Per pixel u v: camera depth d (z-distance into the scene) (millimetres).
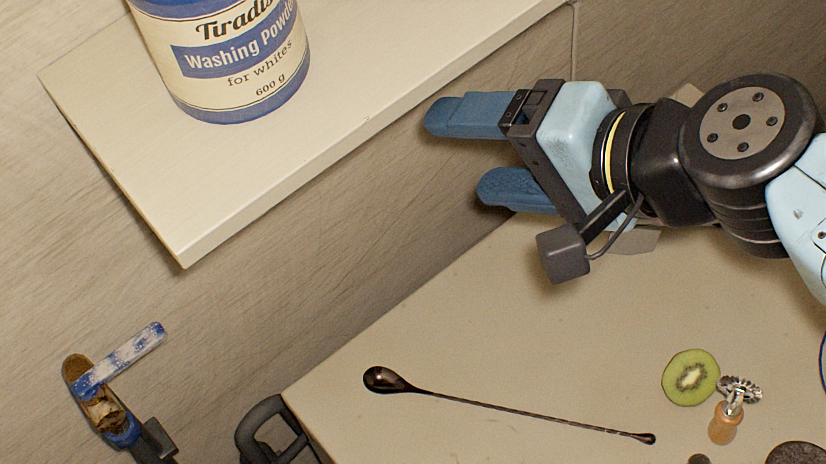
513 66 1145
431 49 698
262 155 668
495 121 672
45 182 807
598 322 1102
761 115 560
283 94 679
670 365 1026
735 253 1126
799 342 1066
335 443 1064
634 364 1074
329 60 702
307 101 687
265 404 1198
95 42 735
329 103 684
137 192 664
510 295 1129
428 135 1127
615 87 1337
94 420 884
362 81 690
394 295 1322
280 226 1060
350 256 1189
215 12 595
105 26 744
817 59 1773
